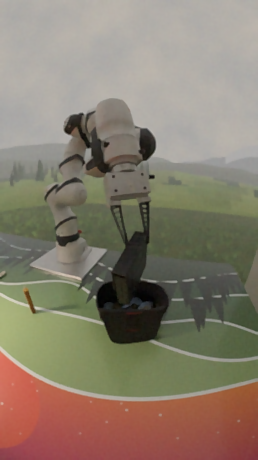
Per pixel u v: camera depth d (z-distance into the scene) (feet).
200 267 2.695
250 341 1.215
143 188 1.091
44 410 0.619
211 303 1.843
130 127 1.036
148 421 0.648
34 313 1.549
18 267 2.397
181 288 2.161
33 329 1.340
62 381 0.897
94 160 1.046
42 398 0.709
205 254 9.333
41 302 1.738
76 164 2.343
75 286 2.117
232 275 2.422
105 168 1.077
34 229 12.604
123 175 1.048
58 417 0.597
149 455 0.383
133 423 0.633
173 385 0.926
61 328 1.427
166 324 1.568
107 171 1.124
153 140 1.356
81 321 1.555
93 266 2.613
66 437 0.457
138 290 1.672
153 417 0.677
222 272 2.523
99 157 1.028
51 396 0.748
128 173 1.060
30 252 2.952
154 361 1.156
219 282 2.260
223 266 2.710
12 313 1.470
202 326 1.510
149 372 1.053
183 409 0.718
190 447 0.406
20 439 0.310
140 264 1.086
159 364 1.125
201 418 0.619
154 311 1.239
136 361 1.157
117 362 1.139
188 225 15.094
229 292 2.019
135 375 1.026
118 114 0.977
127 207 22.392
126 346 1.306
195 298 1.953
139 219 16.473
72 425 0.562
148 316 1.246
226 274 2.460
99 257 2.869
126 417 0.678
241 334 1.326
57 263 2.577
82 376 0.975
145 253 1.173
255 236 12.747
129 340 1.325
